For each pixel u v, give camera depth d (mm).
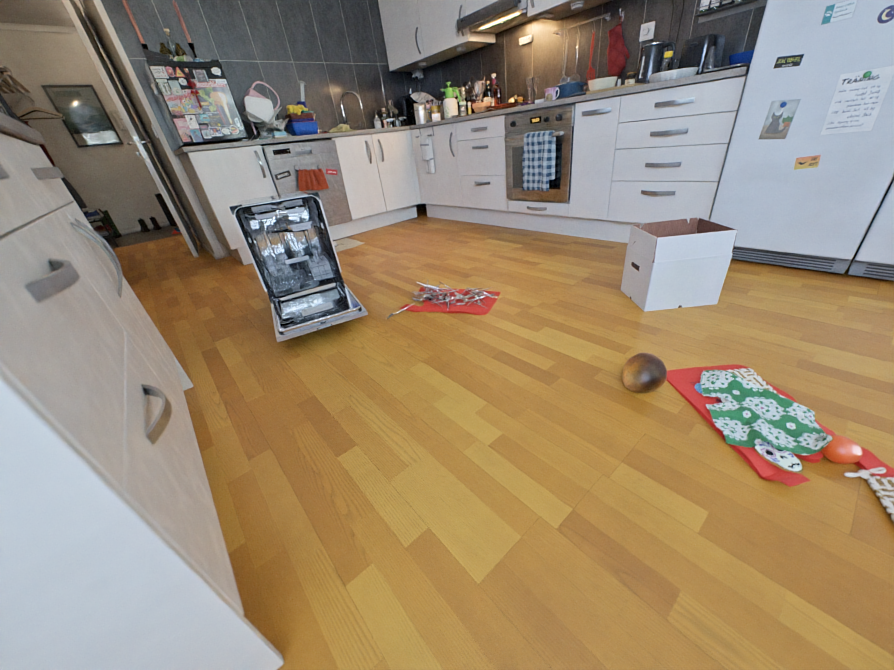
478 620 633
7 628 336
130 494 387
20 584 332
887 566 638
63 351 417
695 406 1024
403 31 3359
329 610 671
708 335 1336
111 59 2986
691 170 1904
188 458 715
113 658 412
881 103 1333
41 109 4192
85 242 869
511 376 1245
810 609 596
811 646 556
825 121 1454
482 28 2796
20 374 308
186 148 2427
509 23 2796
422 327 1642
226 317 2006
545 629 611
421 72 3811
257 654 559
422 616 647
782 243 1713
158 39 2579
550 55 2760
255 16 2889
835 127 1440
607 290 1778
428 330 1610
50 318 431
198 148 2468
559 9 2378
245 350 1631
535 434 999
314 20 3159
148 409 627
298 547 786
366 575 719
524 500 826
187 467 671
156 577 414
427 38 3180
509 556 722
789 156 1573
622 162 2147
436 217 3854
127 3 2350
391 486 899
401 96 3773
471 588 678
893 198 1405
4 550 316
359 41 3452
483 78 3293
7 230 448
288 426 1141
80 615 374
